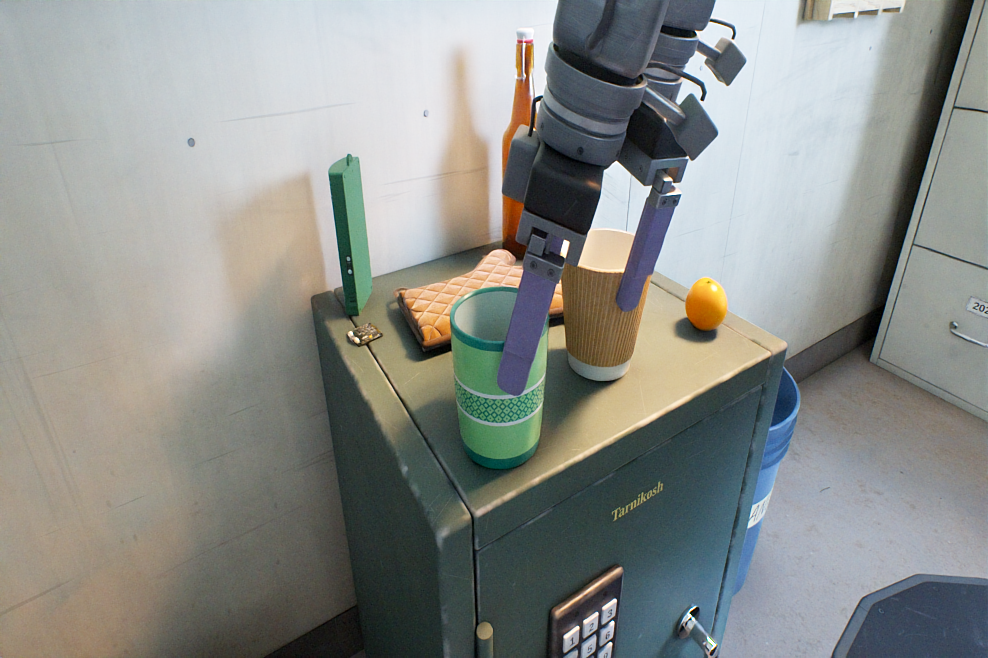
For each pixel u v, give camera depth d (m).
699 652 0.802
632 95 0.336
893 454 1.439
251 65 0.643
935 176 1.523
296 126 0.690
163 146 0.622
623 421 0.531
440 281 0.789
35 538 0.683
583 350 0.573
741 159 1.191
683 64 0.443
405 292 0.701
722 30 1.034
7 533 0.665
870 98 1.391
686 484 0.617
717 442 0.624
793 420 0.991
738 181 1.210
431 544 0.447
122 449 0.704
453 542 0.439
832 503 1.312
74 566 0.719
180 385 0.717
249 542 0.847
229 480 0.796
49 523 0.686
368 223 0.783
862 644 0.758
